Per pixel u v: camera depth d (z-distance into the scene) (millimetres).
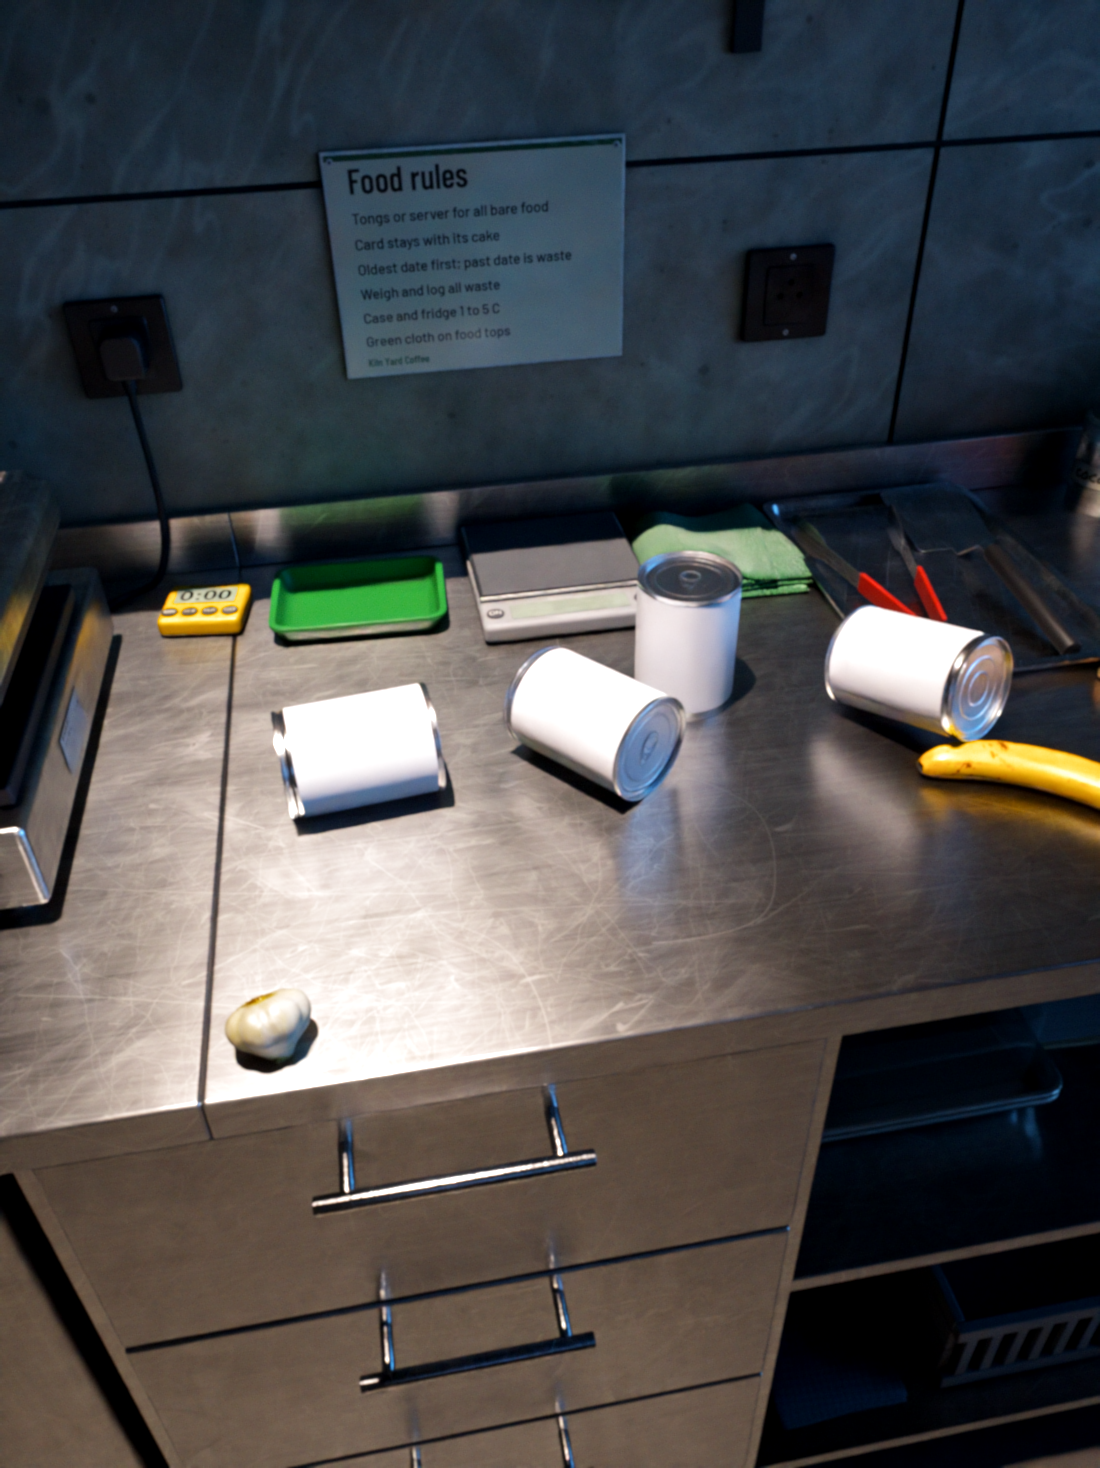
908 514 1161
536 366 1089
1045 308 1144
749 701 936
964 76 1003
